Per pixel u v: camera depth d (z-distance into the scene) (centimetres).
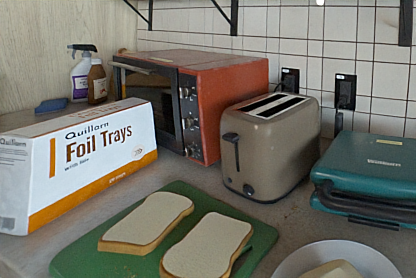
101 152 42.7
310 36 82.4
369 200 42.2
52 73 86.2
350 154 49.7
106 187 43.8
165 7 108.9
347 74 78.2
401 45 72.2
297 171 53.0
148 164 53.3
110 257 30.6
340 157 48.3
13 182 35.3
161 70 57.5
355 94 77.5
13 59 78.5
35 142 34.7
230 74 63.4
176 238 33.4
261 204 45.8
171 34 107.5
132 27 116.5
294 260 31.1
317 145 62.8
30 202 35.0
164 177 49.5
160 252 31.1
